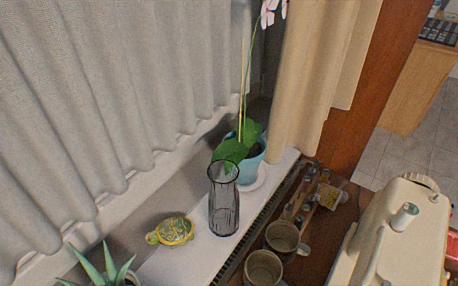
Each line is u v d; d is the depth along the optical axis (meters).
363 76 0.964
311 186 0.905
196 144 0.833
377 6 0.782
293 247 0.778
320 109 0.746
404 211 0.463
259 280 0.719
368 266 0.427
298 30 0.569
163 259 0.649
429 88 1.955
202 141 0.856
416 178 0.586
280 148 0.797
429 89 1.959
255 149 0.753
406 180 0.582
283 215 0.802
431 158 2.087
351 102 1.013
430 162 2.057
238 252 0.863
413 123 2.156
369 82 0.964
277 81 0.668
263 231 0.825
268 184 0.811
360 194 0.926
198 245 0.675
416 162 2.055
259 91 1.117
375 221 0.529
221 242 0.682
